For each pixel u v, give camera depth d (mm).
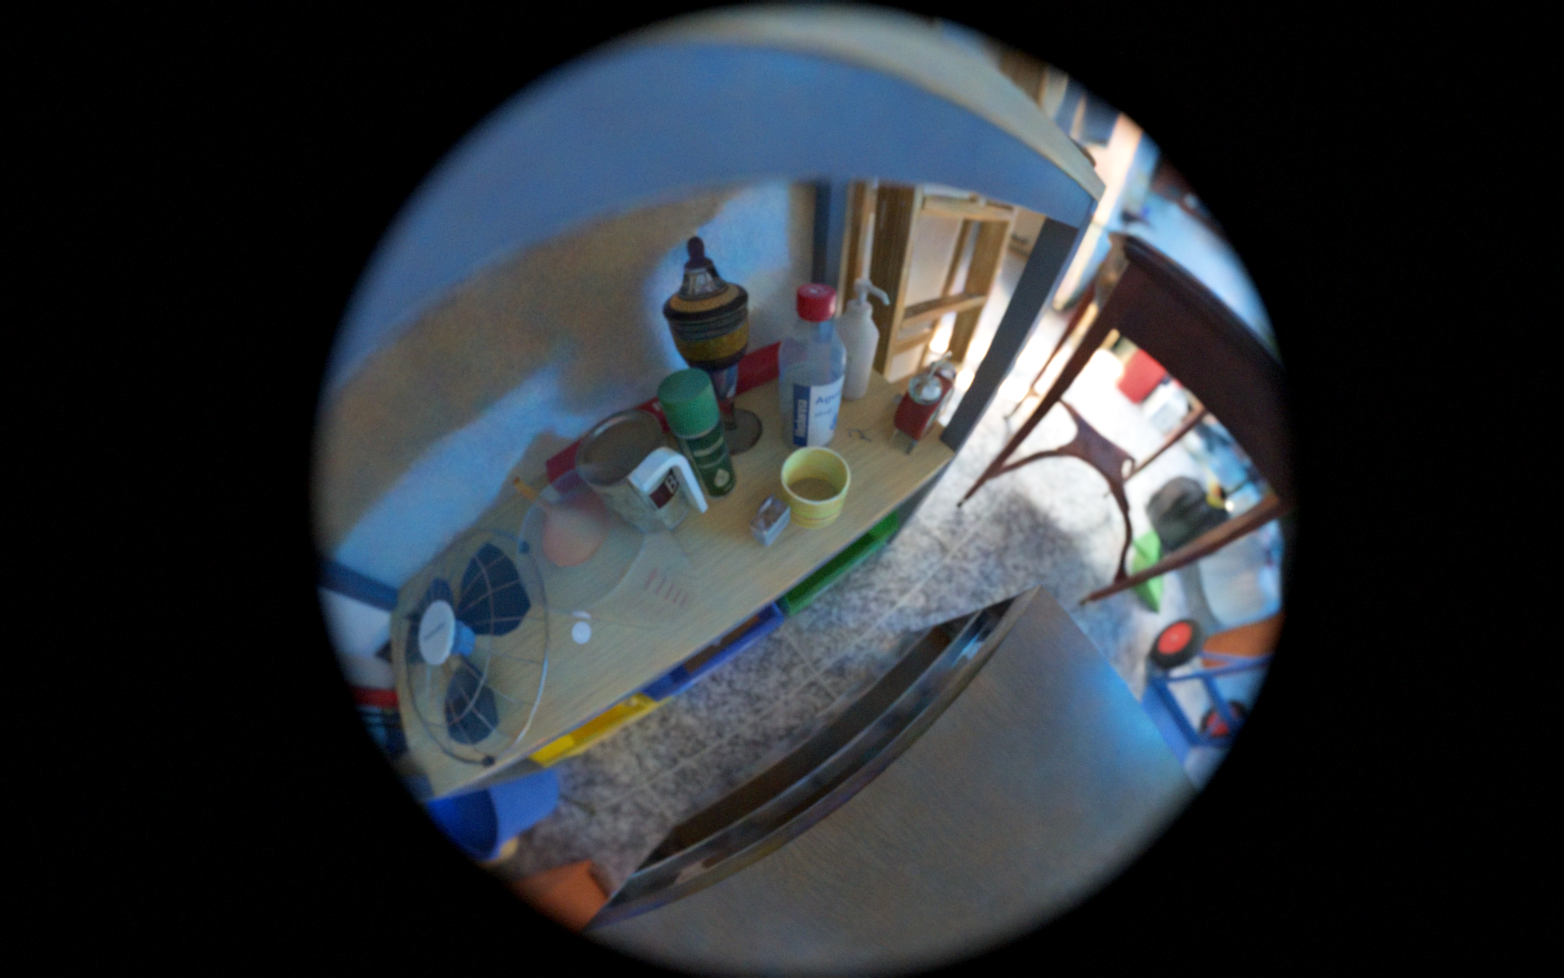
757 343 525
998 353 294
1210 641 509
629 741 500
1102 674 216
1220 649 451
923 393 332
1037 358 1291
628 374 407
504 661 255
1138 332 275
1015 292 237
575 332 308
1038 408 489
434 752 164
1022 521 806
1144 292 235
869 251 497
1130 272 232
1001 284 1839
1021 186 85
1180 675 425
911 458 426
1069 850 123
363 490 176
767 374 479
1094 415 1102
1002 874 124
